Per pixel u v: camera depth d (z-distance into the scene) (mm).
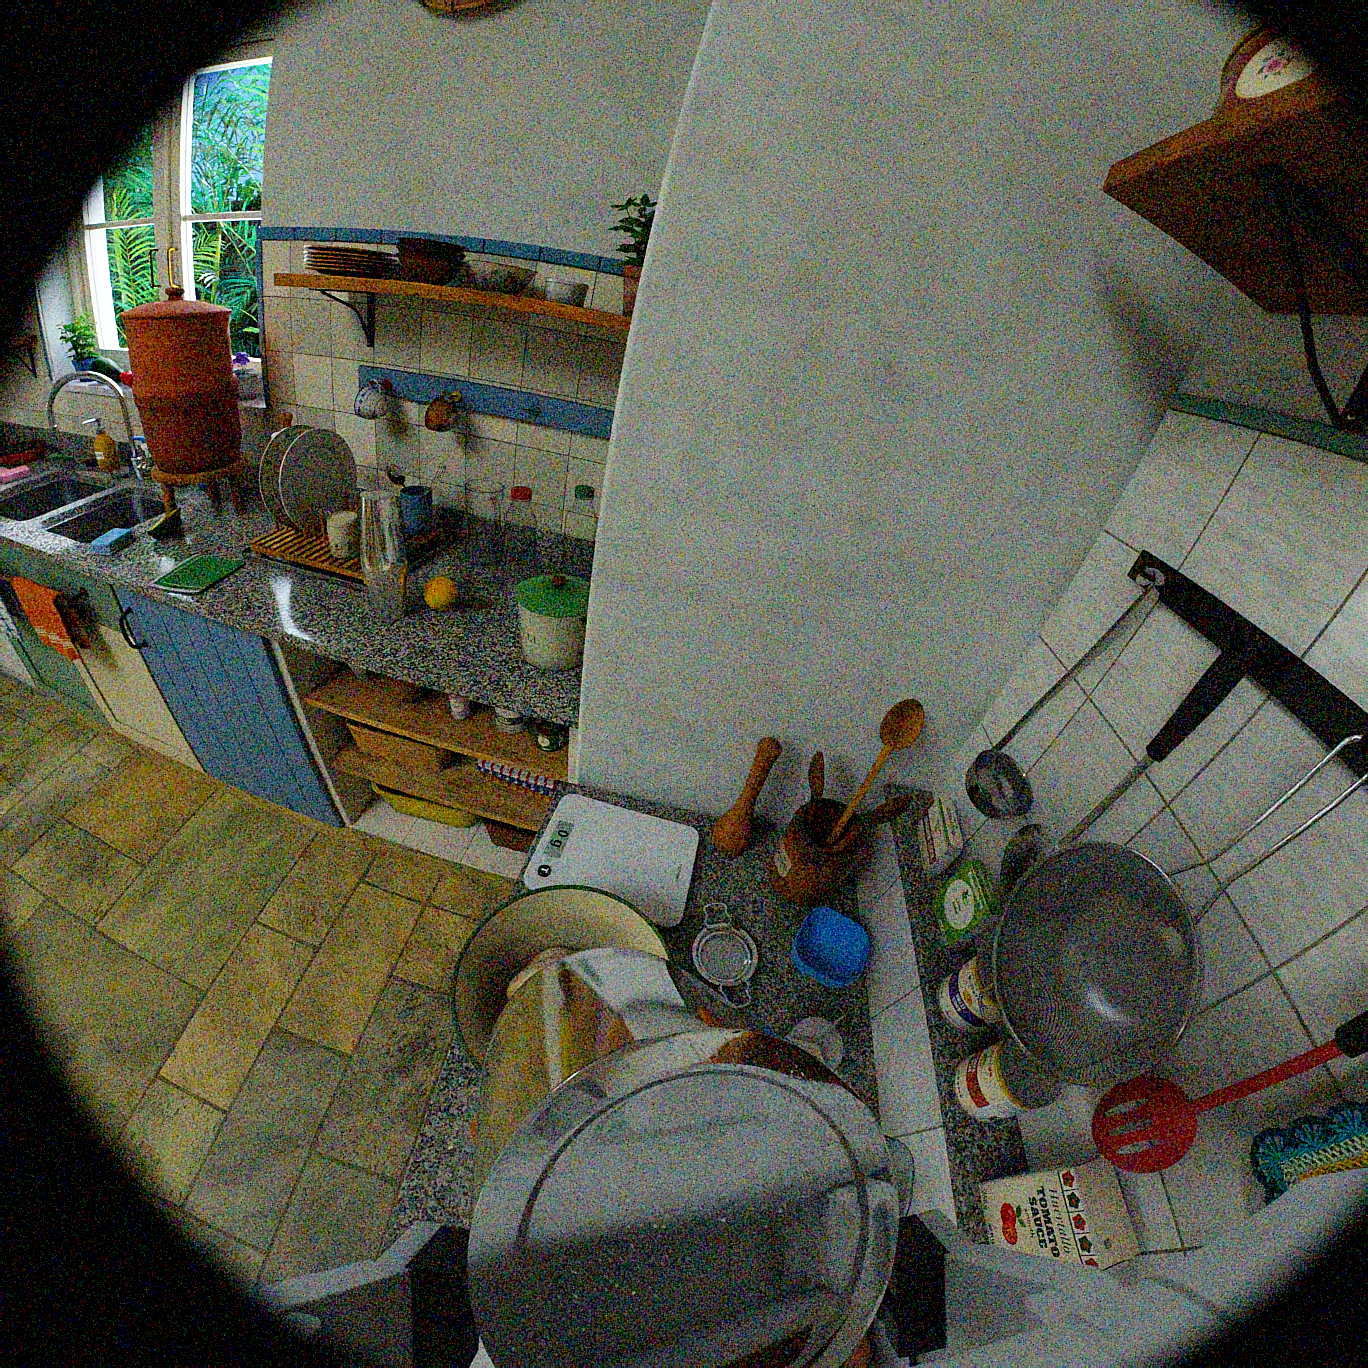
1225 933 254
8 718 924
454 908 1260
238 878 1040
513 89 667
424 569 1087
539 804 1228
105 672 917
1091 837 407
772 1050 65
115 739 1115
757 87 281
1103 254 337
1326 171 125
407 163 733
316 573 918
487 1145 52
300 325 913
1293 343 267
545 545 1280
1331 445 233
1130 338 377
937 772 722
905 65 263
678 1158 52
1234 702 298
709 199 337
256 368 1083
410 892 1245
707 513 507
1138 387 403
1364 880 178
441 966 1117
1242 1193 162
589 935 530
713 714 666
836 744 692
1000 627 574
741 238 357
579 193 811
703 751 708
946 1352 219
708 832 744
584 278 914
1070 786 453
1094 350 389
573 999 95
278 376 981
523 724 1102
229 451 928
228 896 990
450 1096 364
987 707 647
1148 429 426
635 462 477
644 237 730
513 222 838
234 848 1097
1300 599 256
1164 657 374
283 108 599
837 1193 55
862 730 675
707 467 479
